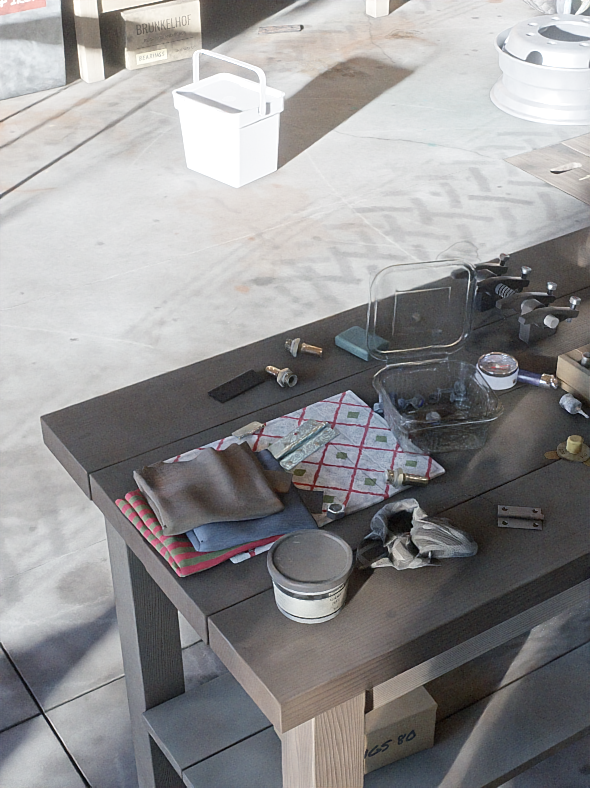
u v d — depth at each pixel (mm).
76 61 5085
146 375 3221
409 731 1821
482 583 1417
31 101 4744
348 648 1339
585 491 1546
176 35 5015
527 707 1928
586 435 1640
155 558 1463
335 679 1307
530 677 1978
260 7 5604
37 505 2804
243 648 1342
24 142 4434
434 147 4344
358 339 1808
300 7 5596
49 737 2270
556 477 1570
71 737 2269
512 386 1734
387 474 1535
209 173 4170
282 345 1829
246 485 1512
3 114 4645
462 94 4734
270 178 4162
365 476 1570
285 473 1544
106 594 2569
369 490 1547
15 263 3715
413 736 1829
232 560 1451
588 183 4096
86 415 1694
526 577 1424
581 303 1912
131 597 1813
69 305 3512
